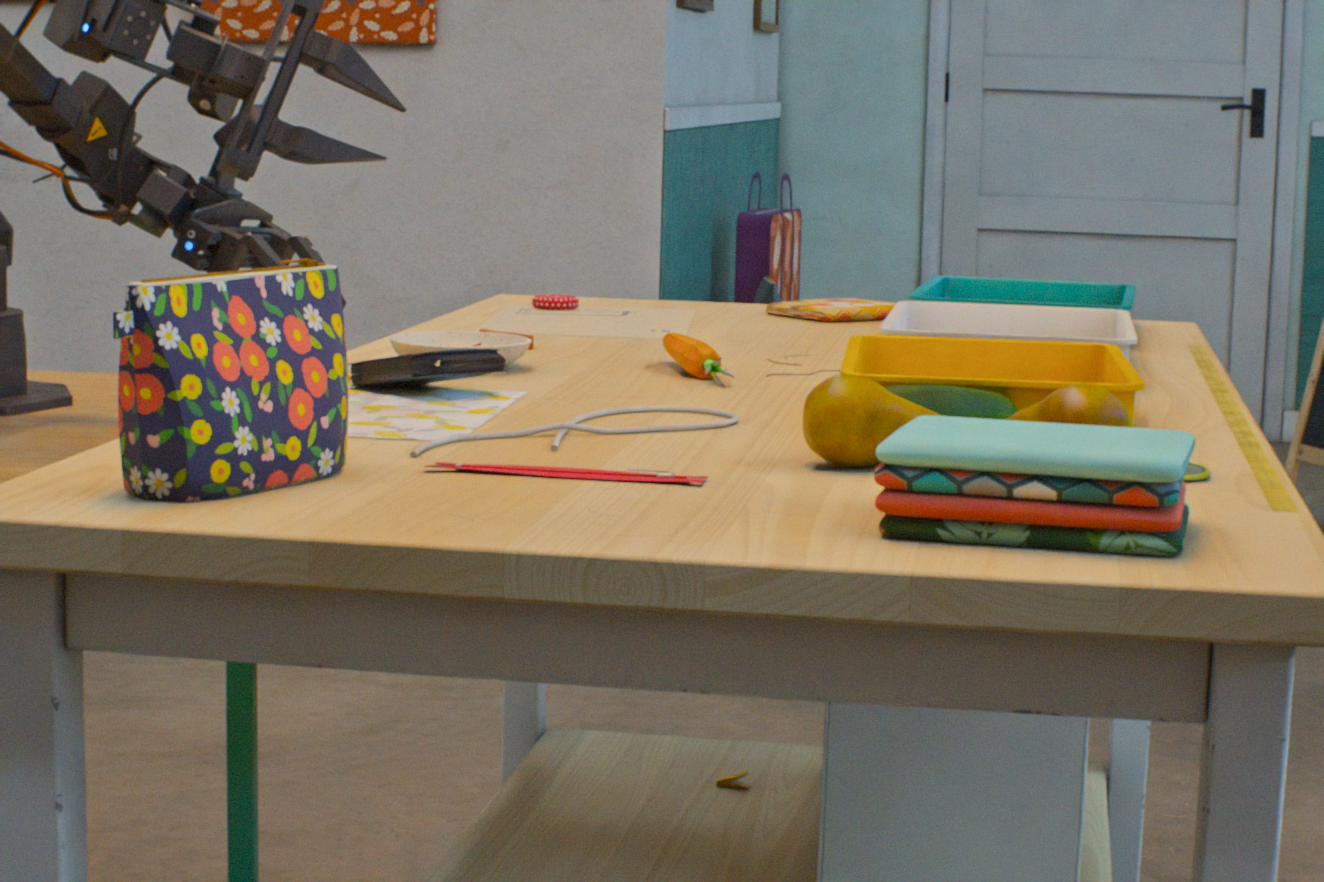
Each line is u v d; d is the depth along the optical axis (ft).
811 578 4.250
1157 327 8.662
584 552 4.325
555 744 9.190
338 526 4.512
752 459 5.424
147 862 10.539
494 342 7.095
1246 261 23.964
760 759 9.050
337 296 5.126
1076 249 24.285
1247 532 4.659
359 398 6.247
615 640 4.457
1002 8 24.070
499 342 7.087
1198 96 23.860
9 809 4.686
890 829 7.347
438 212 17.802
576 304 8.721
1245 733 4.249
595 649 4.466
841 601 4.247
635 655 4.455
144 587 4.603
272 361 4.883
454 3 17.560
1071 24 23.975
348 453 5.372
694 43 18.738
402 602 4.518
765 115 23.192
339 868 10.551
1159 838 11.210
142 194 6.485
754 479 5.155
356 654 4.548
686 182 18.475
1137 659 4.297
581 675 4.478
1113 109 24.024
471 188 17.734
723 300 20.932
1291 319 23.961
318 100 17.838
